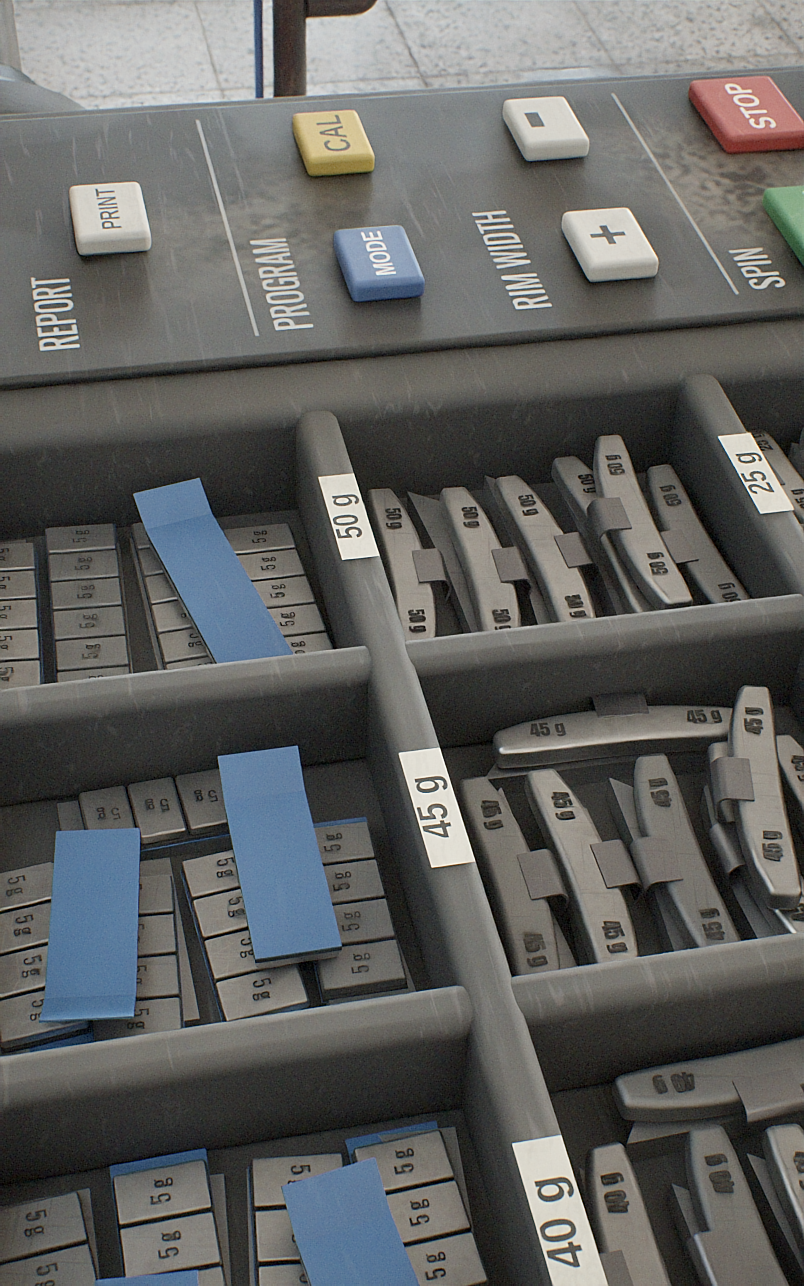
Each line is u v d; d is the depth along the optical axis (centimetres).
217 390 51.3
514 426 52.8
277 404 51.0
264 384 51.6
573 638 45.0
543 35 285.4
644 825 43.1
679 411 53.4
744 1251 35.2
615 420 53.5
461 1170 37.3
